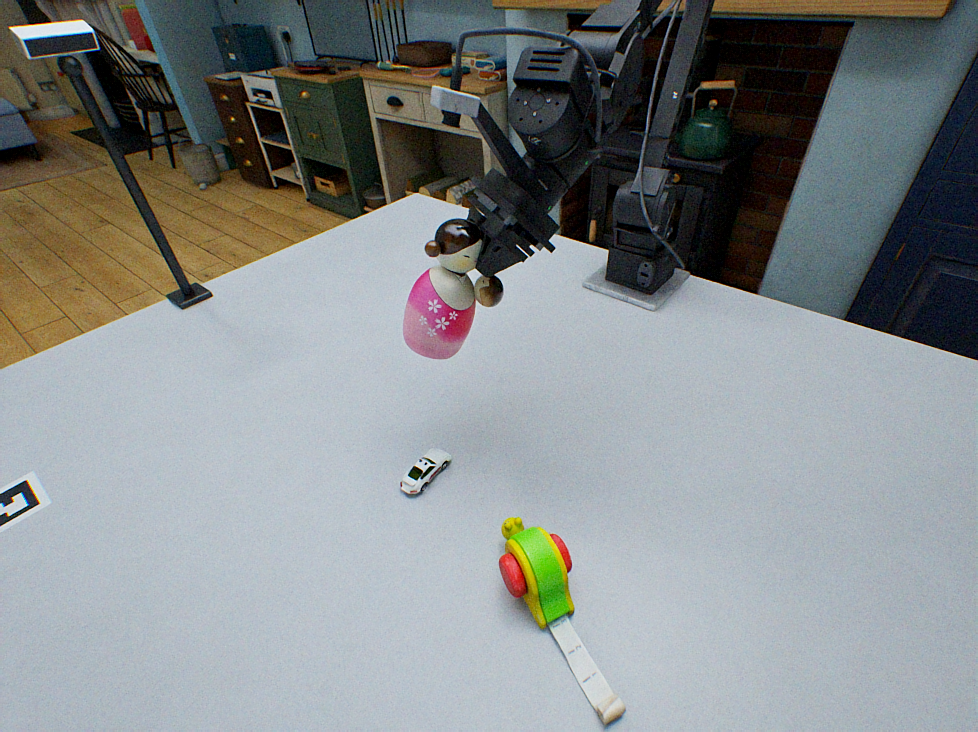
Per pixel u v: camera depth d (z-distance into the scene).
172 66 3.532
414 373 0.754
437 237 0.498
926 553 0.505
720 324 0.821
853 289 1.655
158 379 0.766
